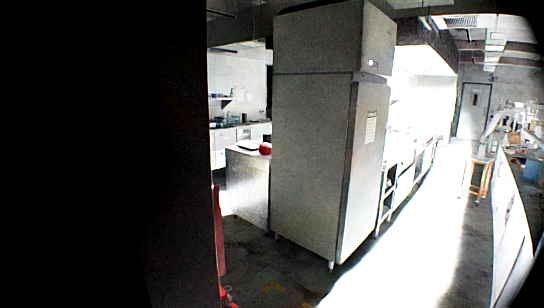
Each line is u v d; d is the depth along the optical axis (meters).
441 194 3.695
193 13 0.405
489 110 8.072
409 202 3.424
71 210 1.516
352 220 1.955
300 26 1.829
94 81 0.427
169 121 0.410
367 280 1.957
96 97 0.435
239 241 2.466
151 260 0.422
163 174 0.417
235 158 2.659
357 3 1.509
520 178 1.970
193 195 0.471
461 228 2.706
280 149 2.179
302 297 1.785
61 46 1.002
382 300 1.742
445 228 2.722
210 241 0.522
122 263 0.589
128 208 0.383
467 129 8.738
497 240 2.022
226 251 2.301
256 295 1.792
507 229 1.744
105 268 0.974
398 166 2.792
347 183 1.780
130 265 0.512
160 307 0.448
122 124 0.353
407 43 2.540
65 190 1.473
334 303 1.728
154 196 0.411
